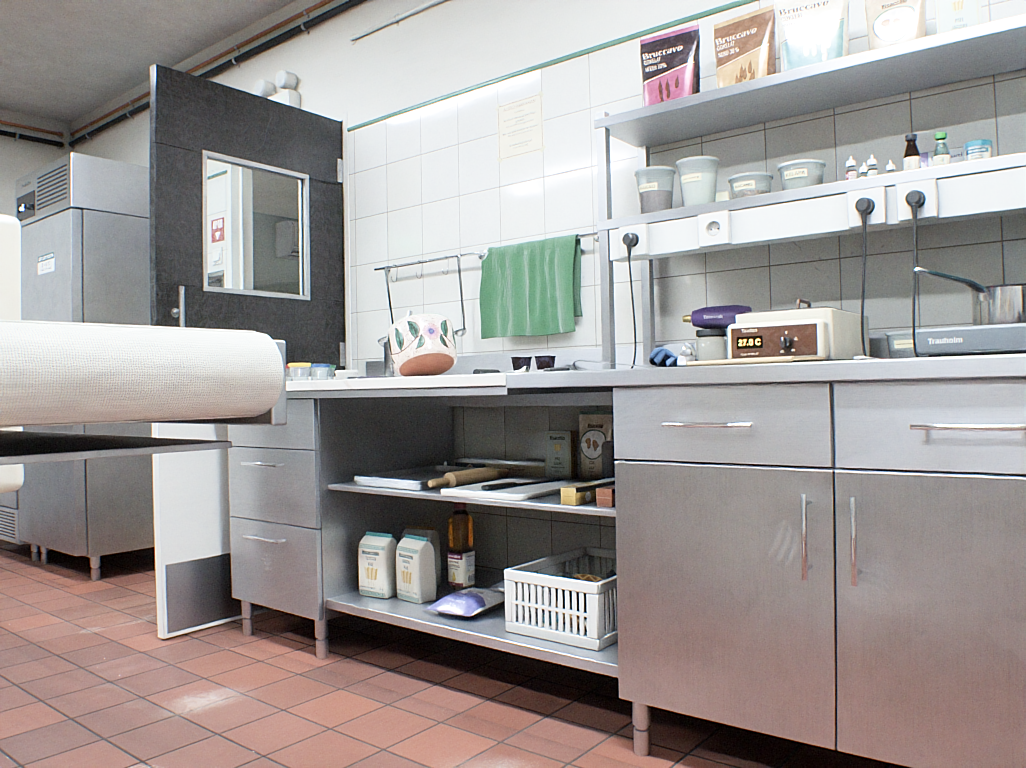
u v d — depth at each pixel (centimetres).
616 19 262.8
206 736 198.6
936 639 143.5
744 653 166.6
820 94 206.9
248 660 256.9
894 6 197.5
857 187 187.6
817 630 157.1
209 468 294.1
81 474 364.0
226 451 300.0
